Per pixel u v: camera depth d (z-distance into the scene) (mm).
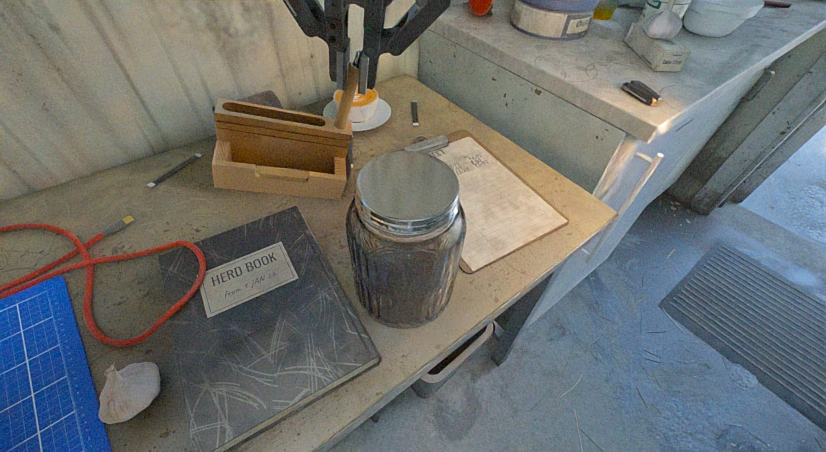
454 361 879
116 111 633
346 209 629
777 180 1915
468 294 524
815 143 2160
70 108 594
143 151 699
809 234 1656
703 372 1213
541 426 1085
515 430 1076
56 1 516
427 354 463
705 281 1456
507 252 571
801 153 2087
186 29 622
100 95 607
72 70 568
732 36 836
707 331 1309
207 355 422
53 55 546
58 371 432
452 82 909
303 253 526
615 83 661
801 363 1245
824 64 1222
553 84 685
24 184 621
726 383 1192
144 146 694
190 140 740
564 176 759
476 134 795
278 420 404
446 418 1092
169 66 639
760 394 1174
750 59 751
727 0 854
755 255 1564
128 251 554
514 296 527
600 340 1276
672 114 594
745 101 1426
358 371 437
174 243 533
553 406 1124
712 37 829
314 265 512
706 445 1070
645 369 1211
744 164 1501
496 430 1074
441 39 872
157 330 472
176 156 710
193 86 682
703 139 1450
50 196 626
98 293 505
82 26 545
